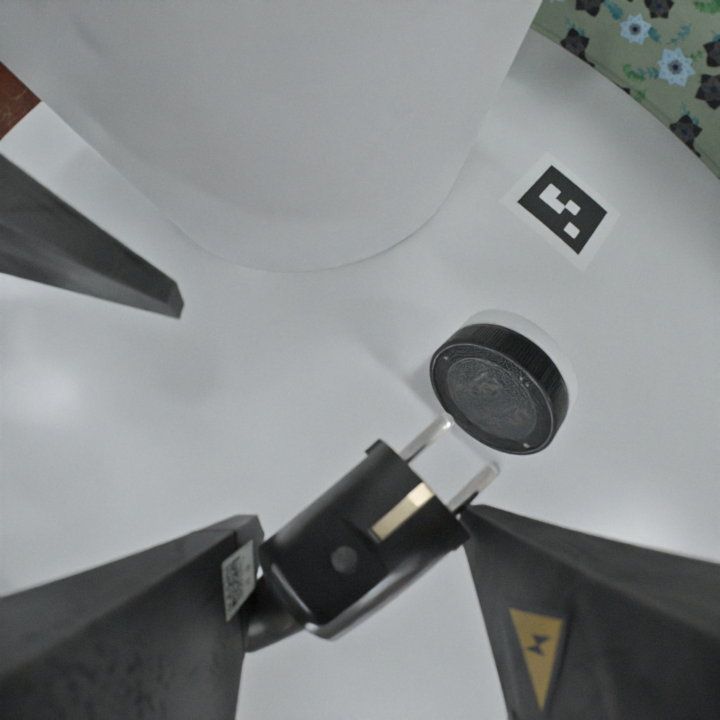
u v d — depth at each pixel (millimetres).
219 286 239
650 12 204
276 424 221
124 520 206
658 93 266
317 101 94
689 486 212
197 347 231
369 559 70
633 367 231
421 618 197
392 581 69
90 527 203
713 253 254
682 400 226
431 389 227
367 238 210
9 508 202
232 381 226
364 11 65
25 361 227
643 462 217
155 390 224
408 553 69
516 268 244
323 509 77
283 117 97
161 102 82
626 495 212
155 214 252
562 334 235
